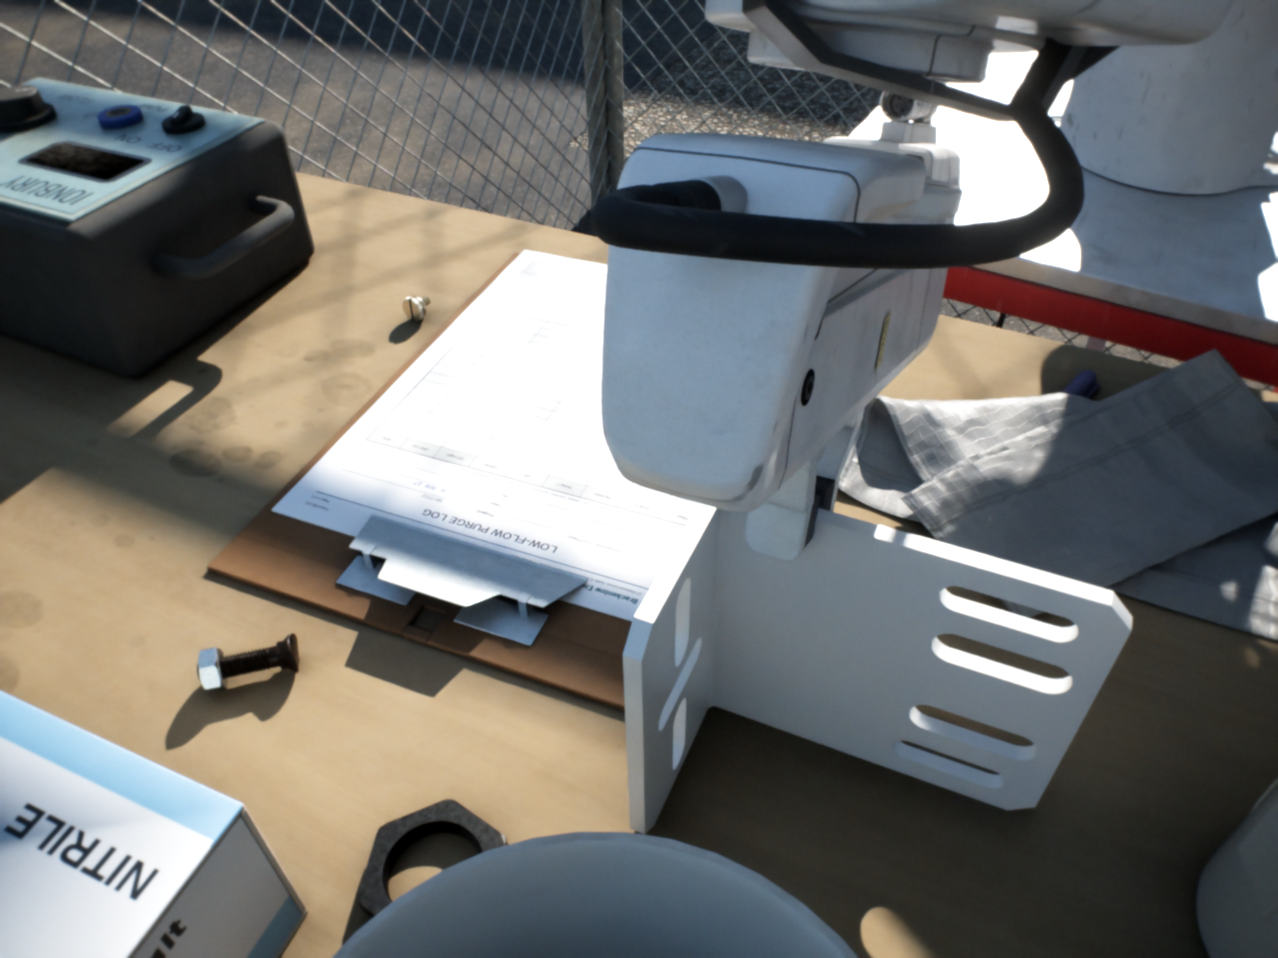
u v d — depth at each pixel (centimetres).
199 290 57.0
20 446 50.9
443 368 55.1
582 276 62.8
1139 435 48.8
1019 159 72.1
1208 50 62.2
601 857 18.0
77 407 53.5
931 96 22.4
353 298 61.9
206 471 49.2
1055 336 191.8
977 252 15.7
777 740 36.9
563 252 66.1
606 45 209.6
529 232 68.3
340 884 32.7
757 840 33.8
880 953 30.8
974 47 22.5
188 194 54.2
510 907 18.6
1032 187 68.4
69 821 26.6
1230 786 35.0
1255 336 56.1
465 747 36.8
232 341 58.3
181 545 45.2
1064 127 72.8
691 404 19.0
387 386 54.0
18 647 40.6
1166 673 38.9
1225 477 46.9
